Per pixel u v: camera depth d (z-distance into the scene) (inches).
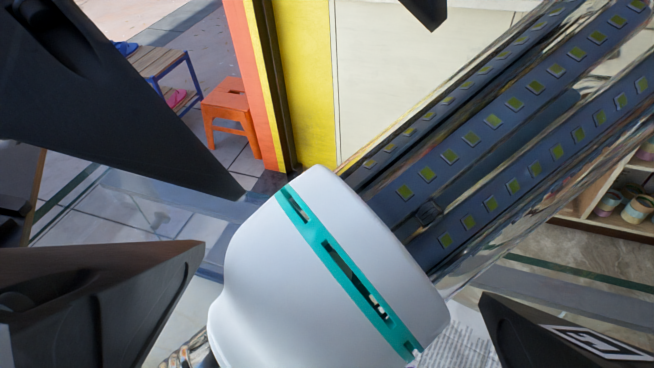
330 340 2.93
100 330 2.19
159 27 128.08
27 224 14.02
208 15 133.13
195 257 3.78
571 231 58.11
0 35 2.73
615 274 52.49
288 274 3.04
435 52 44.65
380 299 2.96
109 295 2.21
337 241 3.04
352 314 2.93
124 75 3.10
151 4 145.50
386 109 52.96
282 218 3.35
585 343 2.80
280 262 3.10
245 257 3.29
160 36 122.63
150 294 2.82
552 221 58.77
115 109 3.12
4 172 16.06
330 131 59.78
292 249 3.12
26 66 2.82
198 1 144.87
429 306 3.12
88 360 2.17
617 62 38.78
